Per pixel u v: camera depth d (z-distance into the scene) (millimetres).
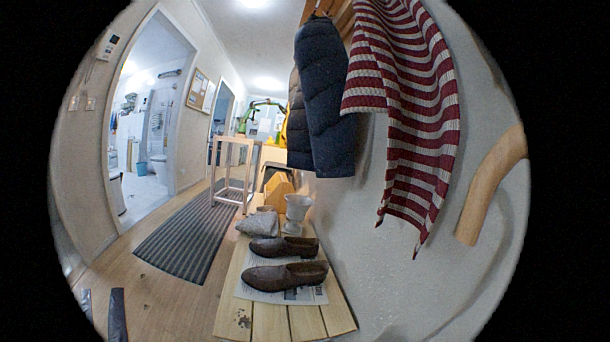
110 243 364
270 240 466
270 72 2359
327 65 242
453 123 55
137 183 1372
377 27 74
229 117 3084
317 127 289
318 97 262
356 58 111
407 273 161
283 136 835
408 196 173
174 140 1249
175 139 1260
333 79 257
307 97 268
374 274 245
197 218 1180
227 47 1386
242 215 1475
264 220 565
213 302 491
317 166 331
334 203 538
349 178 455
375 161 329
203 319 369
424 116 126
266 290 295
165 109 1674
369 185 345
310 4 285
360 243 334
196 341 235
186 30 525
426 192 135
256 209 760
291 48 1448
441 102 70
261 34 1128
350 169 321
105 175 367
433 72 73
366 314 206
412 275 148
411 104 131
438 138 102
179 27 408
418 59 86
